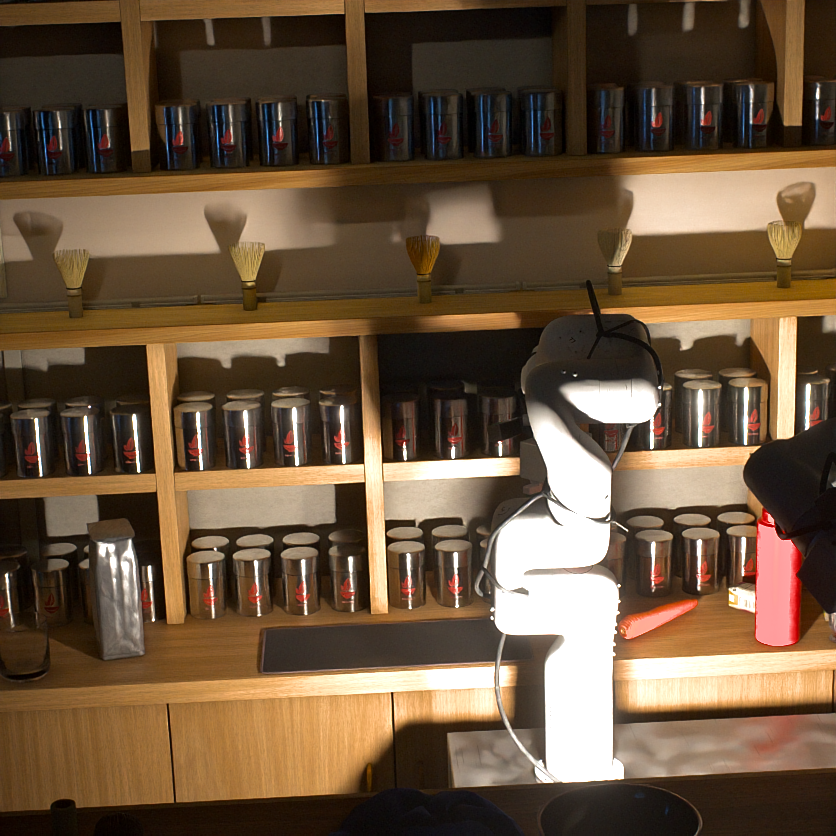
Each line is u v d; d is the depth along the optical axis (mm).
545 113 2808
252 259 2880
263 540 3090
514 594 2316
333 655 2834
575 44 2774
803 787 1855
